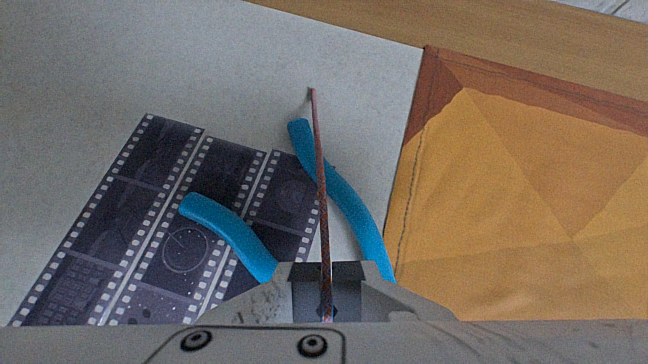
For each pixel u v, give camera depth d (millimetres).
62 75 154
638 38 181
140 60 160
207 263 120
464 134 149
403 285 119
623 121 156
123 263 119
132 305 113
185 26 171
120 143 140
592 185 140
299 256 123
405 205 133
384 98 157
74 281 116
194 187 133
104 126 143
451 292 119
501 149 146
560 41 178
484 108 155
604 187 140
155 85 154
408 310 59
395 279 120
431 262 123
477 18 183
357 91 158
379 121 151
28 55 159
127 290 115
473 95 159
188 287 117
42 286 115
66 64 157
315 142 118
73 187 131
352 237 127
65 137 140
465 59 168
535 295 120
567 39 179
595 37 180
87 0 177
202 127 145
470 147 146
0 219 124
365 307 73
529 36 178
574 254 127
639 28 185
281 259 122
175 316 112
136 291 115
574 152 147
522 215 133
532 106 157
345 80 160
